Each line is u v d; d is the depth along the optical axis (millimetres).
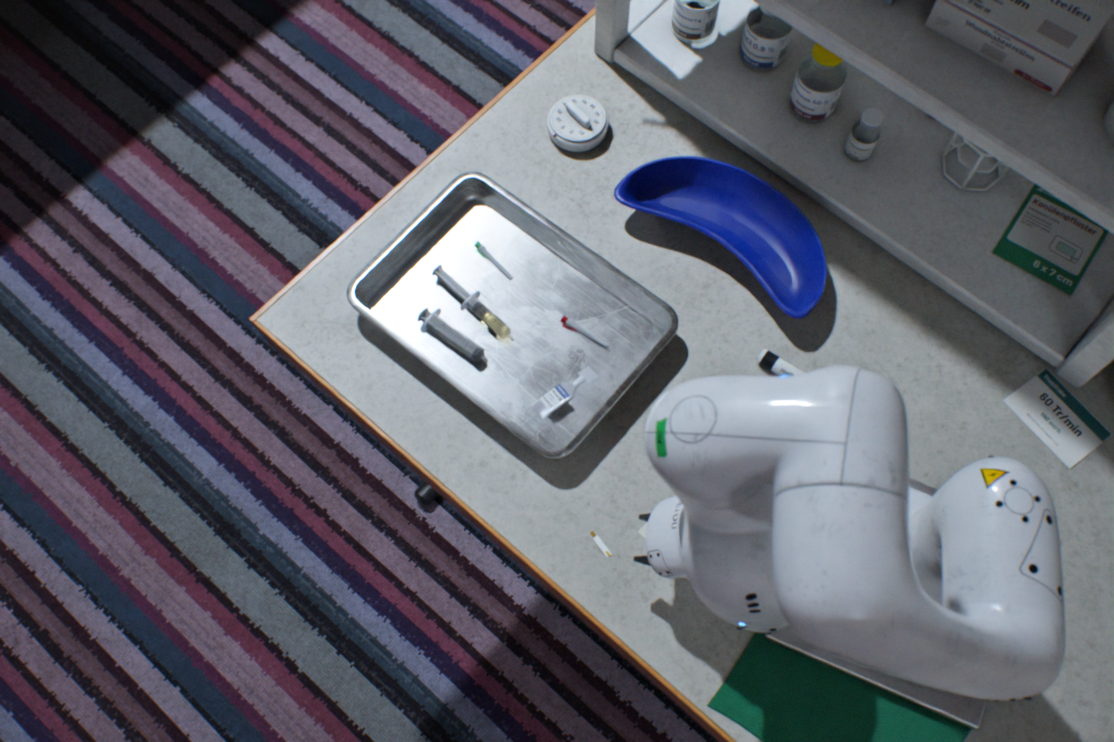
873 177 1175
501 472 1081
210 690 1717
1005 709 988
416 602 1768
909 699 982
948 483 808
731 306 1150
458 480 1079
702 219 1189
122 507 1836
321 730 1692
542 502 1069
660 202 1199
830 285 1158
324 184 2081
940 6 952
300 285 1166
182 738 1689
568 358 1128
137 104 2159
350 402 1113
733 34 1253
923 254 1138
